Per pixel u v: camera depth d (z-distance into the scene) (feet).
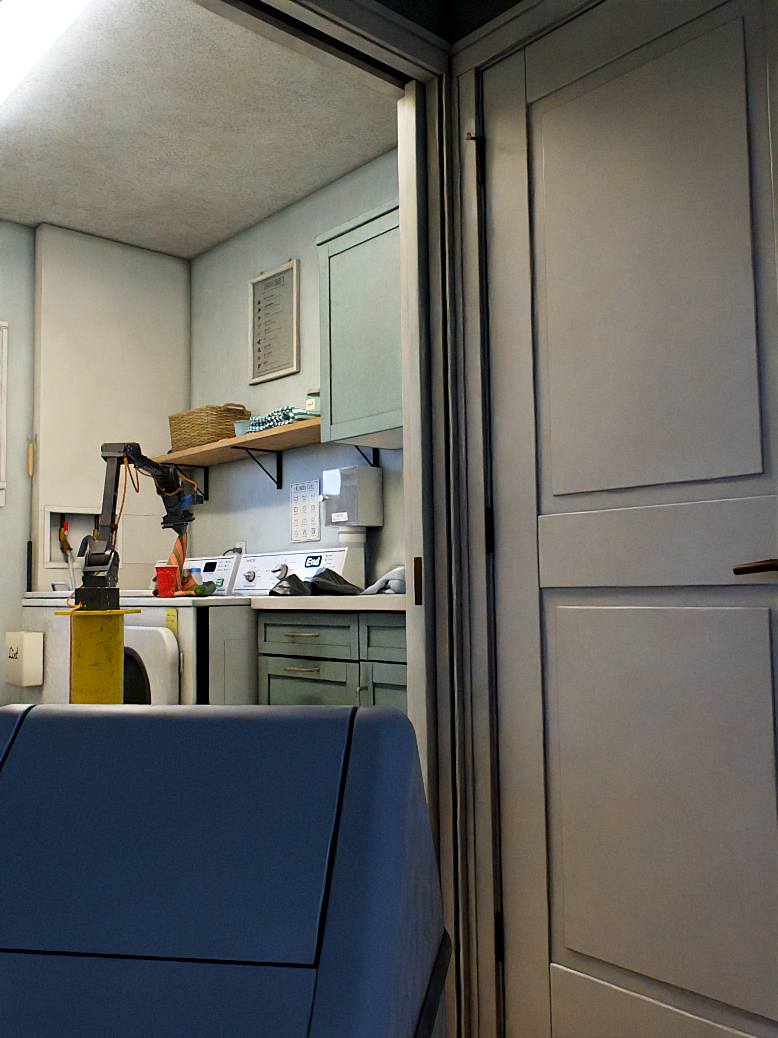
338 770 2.079
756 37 4.807
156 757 2.170
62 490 13.282
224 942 1.833
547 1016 5.556
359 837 1.956
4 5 8.143
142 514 14.113
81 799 2.115
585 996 5.358
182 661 9.239
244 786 2.082
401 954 1.918
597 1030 5.289
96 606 8.707
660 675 5.076
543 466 5.758
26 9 8.153
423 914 2.265
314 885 1.893
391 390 9.520
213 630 9.313
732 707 4.757
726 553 4.806
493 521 6.028
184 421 13.218
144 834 2.029
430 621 6.203
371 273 9.830
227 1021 1.725
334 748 2.122
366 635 8.310
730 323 4.843
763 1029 4.588
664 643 5.065
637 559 5.205
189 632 9.188
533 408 5.812
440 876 6.114
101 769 2.166
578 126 5.635
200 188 12.309
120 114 10.369
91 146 11.102
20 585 13.078
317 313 12.342
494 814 5.905
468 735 6.035
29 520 13.224
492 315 6.100
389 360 9.561
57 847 2.034
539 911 5.630
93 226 13.528
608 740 5.312
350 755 2.104
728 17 4.929
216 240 14.145
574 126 5.658
